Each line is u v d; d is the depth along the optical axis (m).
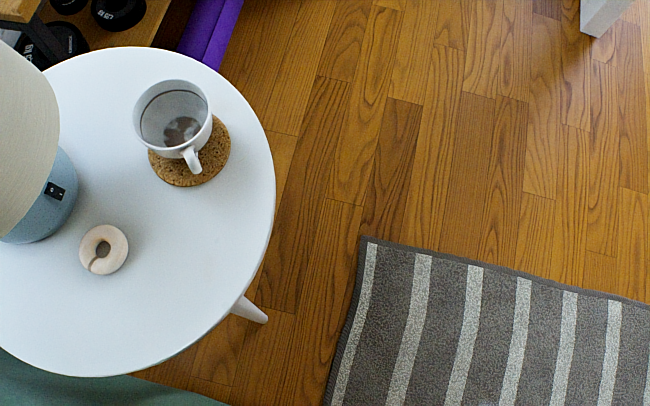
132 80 0.529
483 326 0.963
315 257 0.993
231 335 0.944
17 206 0.334
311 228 1.009
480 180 1.057
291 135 1.062
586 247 1.030
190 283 0.472
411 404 0.917
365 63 1.122
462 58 1.142
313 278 0.982
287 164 1.043
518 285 0.988
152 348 0.454
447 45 1.150
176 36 1.119
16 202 0.331
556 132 1.103
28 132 0.323
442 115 1.095
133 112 0.445
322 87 1.098
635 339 0.971
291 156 1.049
